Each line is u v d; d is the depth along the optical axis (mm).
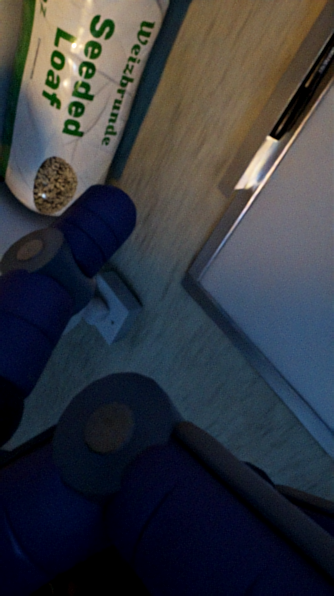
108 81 419
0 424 89
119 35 386
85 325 766
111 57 400
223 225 485
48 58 400
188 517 53
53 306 105
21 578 63
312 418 458
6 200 541
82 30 374
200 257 519
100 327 675
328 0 317
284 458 518
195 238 541
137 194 599
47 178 482
